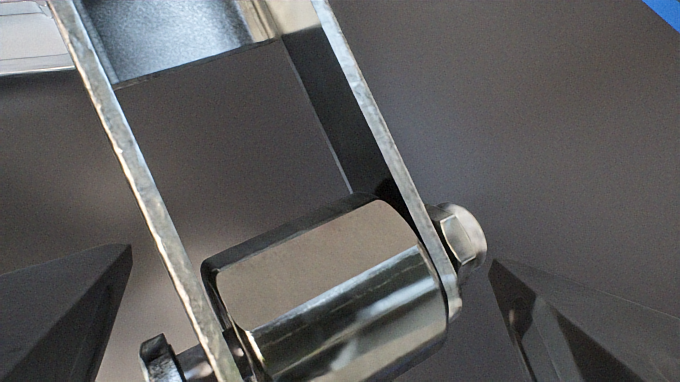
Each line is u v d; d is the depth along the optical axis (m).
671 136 0.337
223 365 0.085
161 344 0.091
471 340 0.293
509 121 0.330
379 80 0.329
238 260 0.091
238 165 0.307
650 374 0.067
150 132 0.307
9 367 0.058
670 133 0.338
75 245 0.287
